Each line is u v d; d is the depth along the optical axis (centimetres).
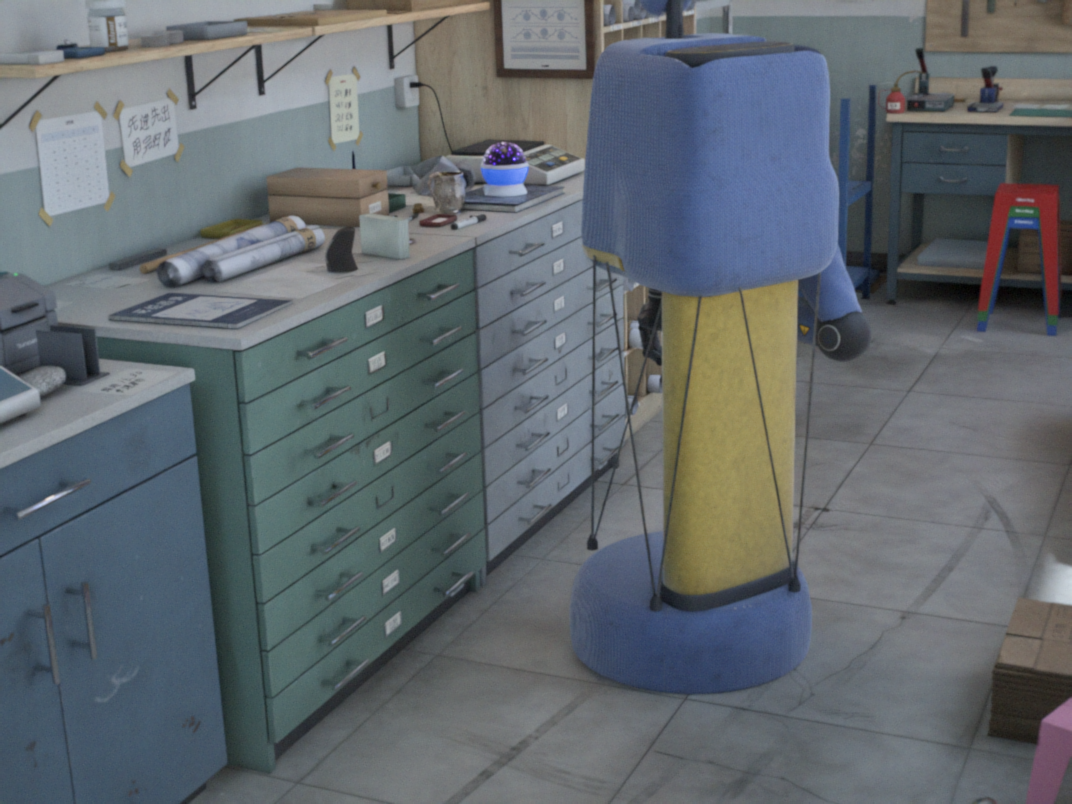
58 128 333.1
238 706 312.7
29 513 241.8
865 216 670.2
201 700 296.5
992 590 388.1
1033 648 320.9
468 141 472.9
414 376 349.9
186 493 285.9
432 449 361.4
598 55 448.5
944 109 642.7
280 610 308.1
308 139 423.2
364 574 337.7
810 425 515.6
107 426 263.7
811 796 300.8
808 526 431.8
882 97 700.6
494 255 381.7
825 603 383.8
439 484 366.4
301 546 313.0
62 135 334.4
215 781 312.5
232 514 299.2
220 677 312.4
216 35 343.4
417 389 351.8
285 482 305.3
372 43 448.9
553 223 412.7
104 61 305.5
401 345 343.0
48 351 277.5
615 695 342.0
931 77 687.6
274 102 406.7
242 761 316.5
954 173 640.6
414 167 437.1
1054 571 398.0
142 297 320.5
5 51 317.2
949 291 686.7
